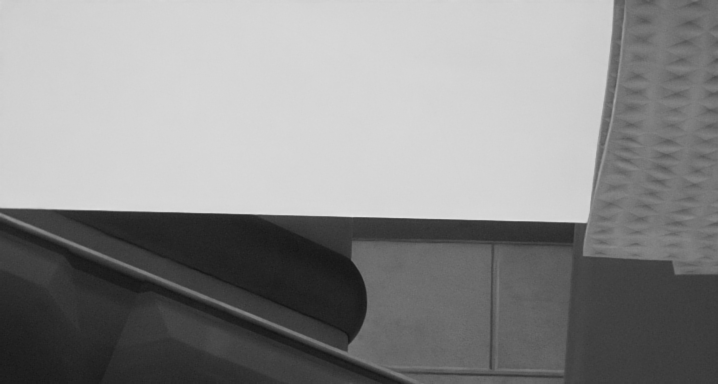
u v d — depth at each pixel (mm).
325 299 806
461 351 2384
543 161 356
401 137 348
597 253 362
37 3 304
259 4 302
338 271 814
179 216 743
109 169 367
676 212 341
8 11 307
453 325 2395
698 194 333
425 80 325
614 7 292
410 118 340
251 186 372
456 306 2402
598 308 700
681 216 342
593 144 348
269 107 338
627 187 330
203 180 370
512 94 329
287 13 304
